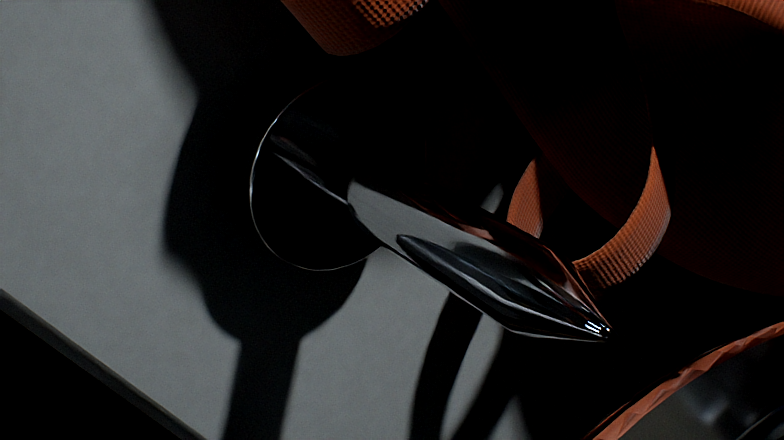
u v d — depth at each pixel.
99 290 0.370
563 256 0.308
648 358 0.538
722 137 0.468
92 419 1.498
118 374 0.384
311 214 0.379
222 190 0.383
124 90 0.352
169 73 0.358
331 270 0.419
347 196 0.358
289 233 0.377
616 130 0.457
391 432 0.463
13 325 1.393
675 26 0.393
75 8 0.335
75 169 0.352
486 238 0.315
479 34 0.399
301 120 0.365
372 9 0.318
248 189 0.365
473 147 0.436
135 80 0.353
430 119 0.420
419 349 0.456
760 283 0.475
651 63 0.415
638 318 0.524
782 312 0.587
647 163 0.459
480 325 0.470
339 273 0.421
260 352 0.414
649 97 0.421
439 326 0.458
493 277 0.307
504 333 0.479
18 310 0.358
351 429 0.450
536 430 0.512
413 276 0.441
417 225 0.333
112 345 0.379
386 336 0.444
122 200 0.364
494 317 0.311
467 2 0.391
